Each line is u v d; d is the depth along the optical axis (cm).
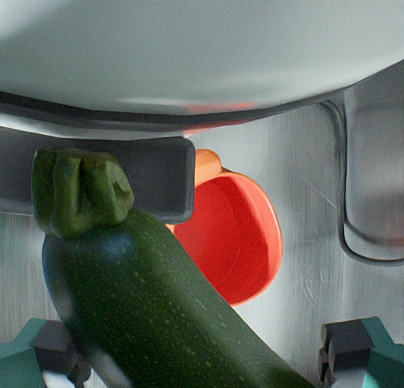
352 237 38.3
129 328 8.2
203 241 33.2
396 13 11.7
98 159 9.7
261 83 9.9
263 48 9.6
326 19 10.3
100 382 27.5
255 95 10.1
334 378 9.0
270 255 30.3
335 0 10.3
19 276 27.2
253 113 12.1
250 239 33.4
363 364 8.8
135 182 15.2
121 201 9.8
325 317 36.8
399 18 11.8
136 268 8.7
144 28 8.4
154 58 8.6
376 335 9.2
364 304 35.2
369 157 38.2
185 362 8.2
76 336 8.6
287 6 9.7
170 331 8.4
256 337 9.7
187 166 16.2
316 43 10.3
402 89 35.8
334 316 37.2
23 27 7.6
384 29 11.4
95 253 8.7
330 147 40.5
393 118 36.3
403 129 35.1
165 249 9.4
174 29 8.7
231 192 33.9
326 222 38.7
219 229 34.0
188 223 33.0
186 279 9.3
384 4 11.3
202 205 33.8
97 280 8.4
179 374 8.0
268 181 37.0
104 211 9.1
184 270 9.5
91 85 8.5
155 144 15.8
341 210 38.9
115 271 8.5
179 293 8.8
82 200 9.5
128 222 9.4
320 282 37.2
